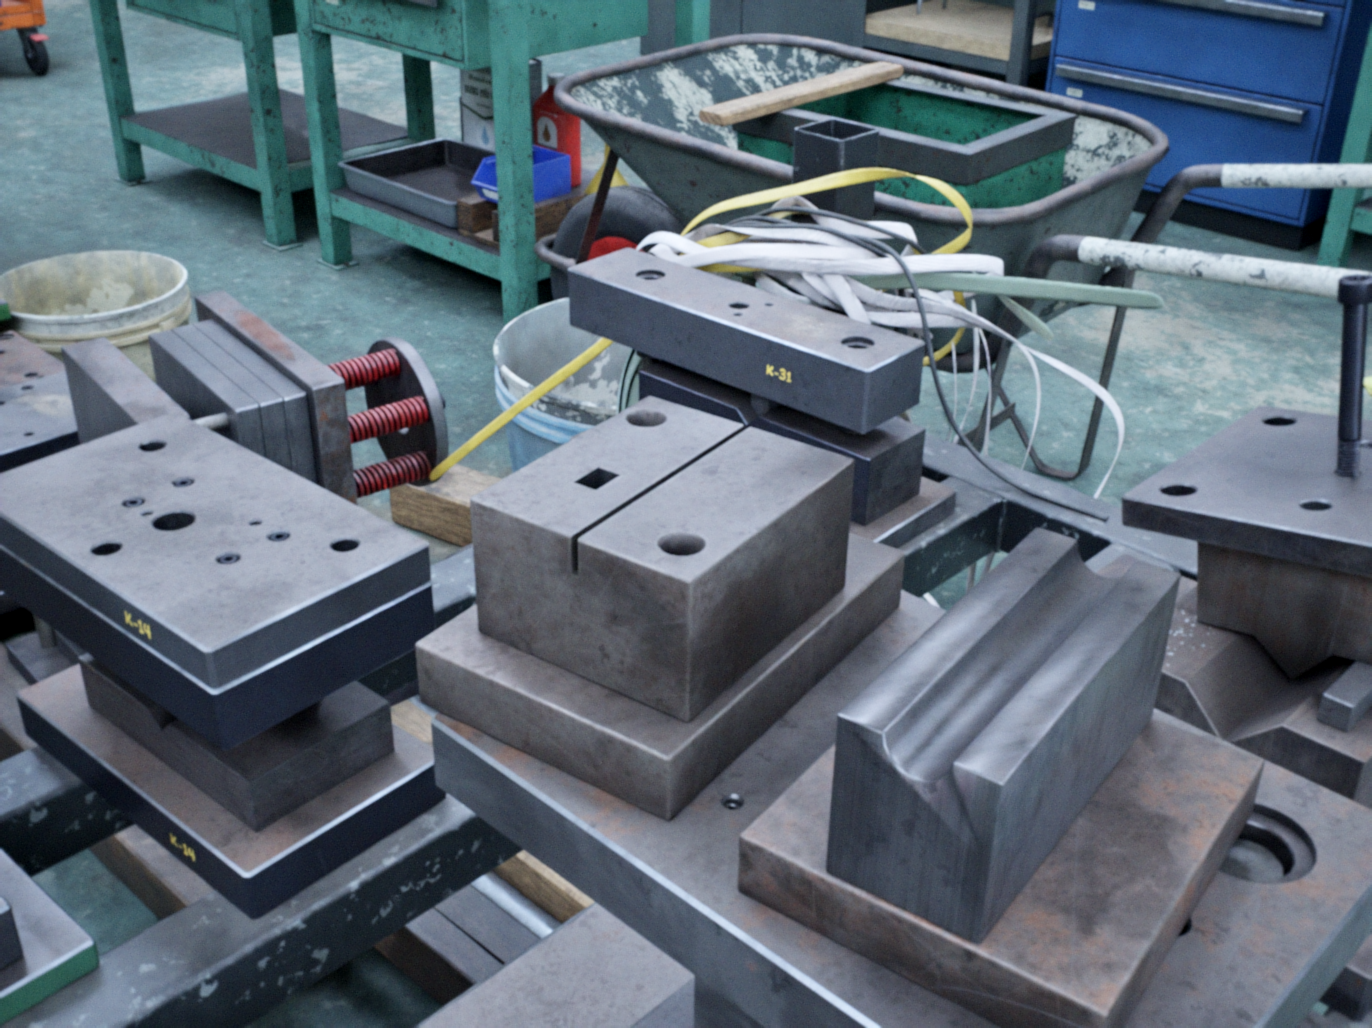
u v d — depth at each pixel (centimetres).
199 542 75.7
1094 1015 38.9
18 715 164.0
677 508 50.0
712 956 45.5
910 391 106.5
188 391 152.0
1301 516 75.8
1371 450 82.6
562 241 264.8
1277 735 75.1
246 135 357.5
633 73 236.9
